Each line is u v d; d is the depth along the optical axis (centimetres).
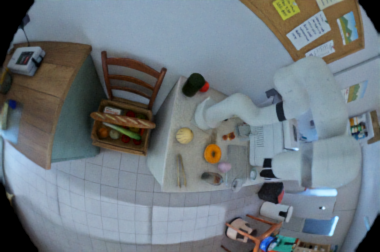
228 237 145.1
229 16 27.7
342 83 31.9
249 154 76.1
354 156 5.2
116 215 86.3
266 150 63.2
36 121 17.6
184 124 56.8
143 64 49.8
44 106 20.9
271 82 56.0
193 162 55.0
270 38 31.6
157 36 38.0
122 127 75.7
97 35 31.5
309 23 17.6
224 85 67.3
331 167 8.0
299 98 23.9
